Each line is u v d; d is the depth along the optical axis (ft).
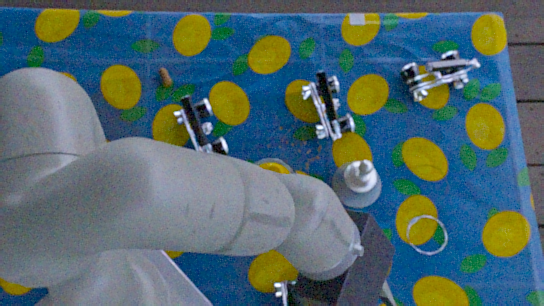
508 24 6.570
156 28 3.606
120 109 3.432
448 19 3.717
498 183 3.393
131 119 3.416
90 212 1.430
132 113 3.428
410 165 3.403
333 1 6.572
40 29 3.567
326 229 2.020
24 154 1.600
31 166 1.591
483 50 3.659
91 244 1.467
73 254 1.526
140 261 2.859
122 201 1.414
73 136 1.670
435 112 3.515
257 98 3.492
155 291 2.819
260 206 1.725
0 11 3.591
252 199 1.705
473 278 3.218
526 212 3.345
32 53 3.517
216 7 6.482
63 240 1.475
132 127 3.401
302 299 2.312
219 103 3.472
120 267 2.249
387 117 3.491
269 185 1.780
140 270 2.842
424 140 3.455
